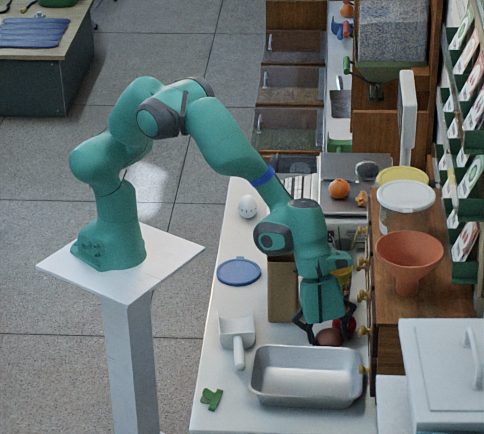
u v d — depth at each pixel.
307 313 2.710
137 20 7.078
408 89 2.973
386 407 1.662
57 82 5.846
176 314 4.447
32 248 4.880
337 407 2.592
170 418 3.933
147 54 6.626
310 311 2.709
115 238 3.097
